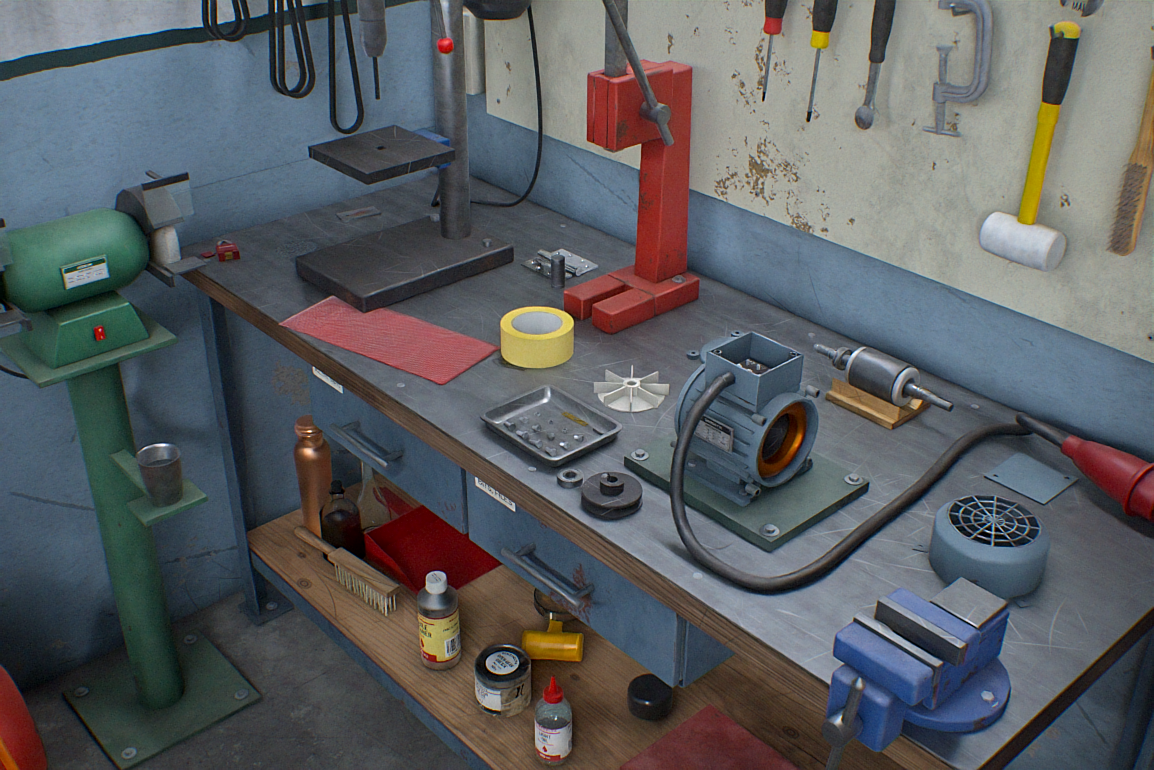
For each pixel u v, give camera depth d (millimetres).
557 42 2310
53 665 2545
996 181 1724
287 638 2673
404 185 2632
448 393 1875
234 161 2399
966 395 1882
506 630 2405
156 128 2266
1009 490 1663
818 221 1986
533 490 1657
